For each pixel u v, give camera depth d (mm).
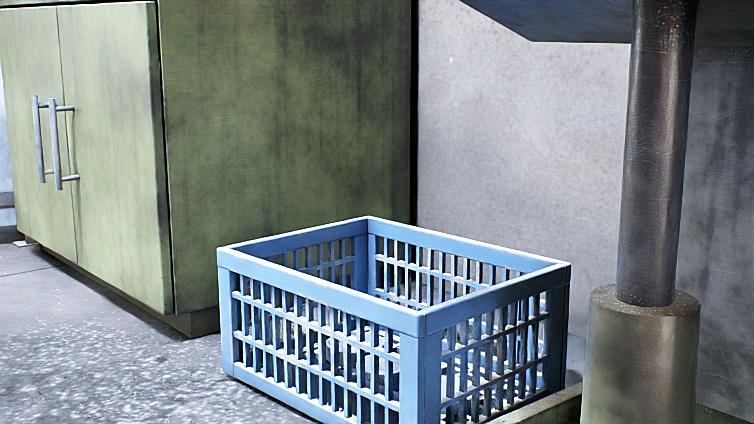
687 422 467
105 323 1470
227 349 1221
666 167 442
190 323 1392
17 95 1774
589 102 1321
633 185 451
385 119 1575
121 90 1353
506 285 1025
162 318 1477
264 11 1371
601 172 1322
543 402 909
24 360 1308
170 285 1346
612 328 458
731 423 717
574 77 1336
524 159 1440
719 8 424
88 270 1589
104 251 1511
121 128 1374
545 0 488
